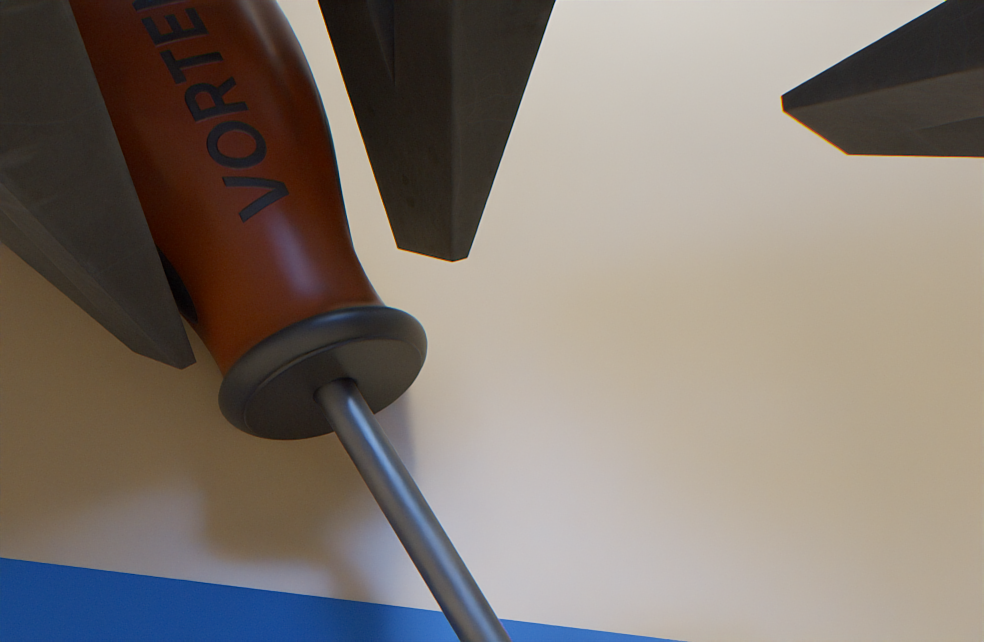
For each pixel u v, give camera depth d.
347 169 0.261
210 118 0.233
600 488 0.242
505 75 0.230
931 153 0.206
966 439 0.246
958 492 0.243
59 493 0.241
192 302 0.235
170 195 0.233
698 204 0.260
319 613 0.235
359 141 0.263
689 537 0.240
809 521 0.241
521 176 0.261
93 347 0.249
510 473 0.243
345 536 0.239
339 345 0.225
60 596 0.235
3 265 0.254
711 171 0.262
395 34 0.234
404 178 0.243
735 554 0.239
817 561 0.239
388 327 0.227
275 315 0.228
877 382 0.249
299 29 0.270
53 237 0.219
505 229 0.258
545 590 0.237
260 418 0.232
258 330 0.228
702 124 0.265
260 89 0.236
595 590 0.237
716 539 0.240
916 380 0.249
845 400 0.248
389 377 0.234
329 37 0.246
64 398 0.246
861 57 0.196
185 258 0.233
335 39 0.245
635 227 0.258
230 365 0.230
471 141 0.234
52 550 0.238
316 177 0.236
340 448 0.244
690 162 0.262
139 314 0.228
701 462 0.244
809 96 0.200
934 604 0.237
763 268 0.256
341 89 0.266
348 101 0.266
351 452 0.229
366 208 0.259
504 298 0.253
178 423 0.245
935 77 0.189
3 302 0.252
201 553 0.238
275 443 0.244
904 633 0.235
